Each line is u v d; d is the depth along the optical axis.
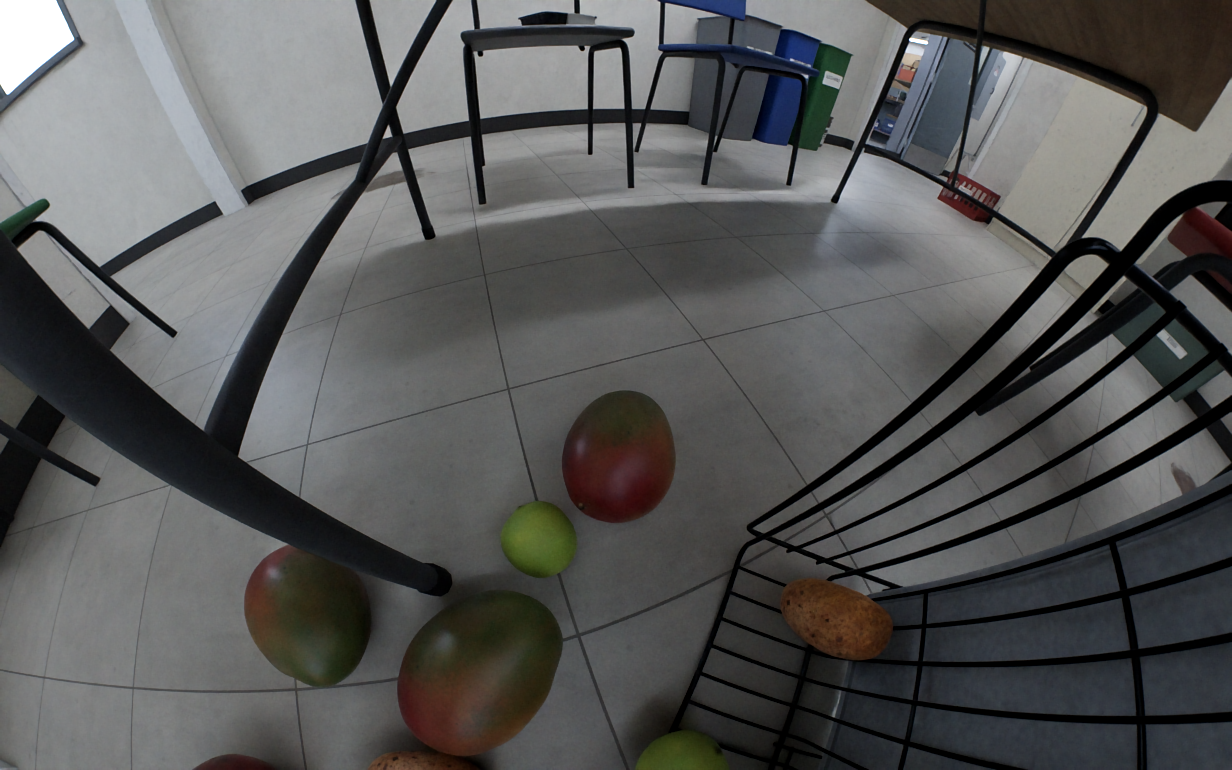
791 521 0.214
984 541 0.268
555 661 0.189
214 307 0.597
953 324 0.563
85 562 0.191
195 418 0.380
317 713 0.182
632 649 0.245
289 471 0.338
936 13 0.351
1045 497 0.286
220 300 0.616
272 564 0.194
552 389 0.427
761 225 0.786
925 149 2.407
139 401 0.055
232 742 0.139
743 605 0.265
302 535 0.123
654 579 0.285
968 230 1.180
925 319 0.564
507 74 1.422
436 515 0.320
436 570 0.259
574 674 0.232
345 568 0.232
